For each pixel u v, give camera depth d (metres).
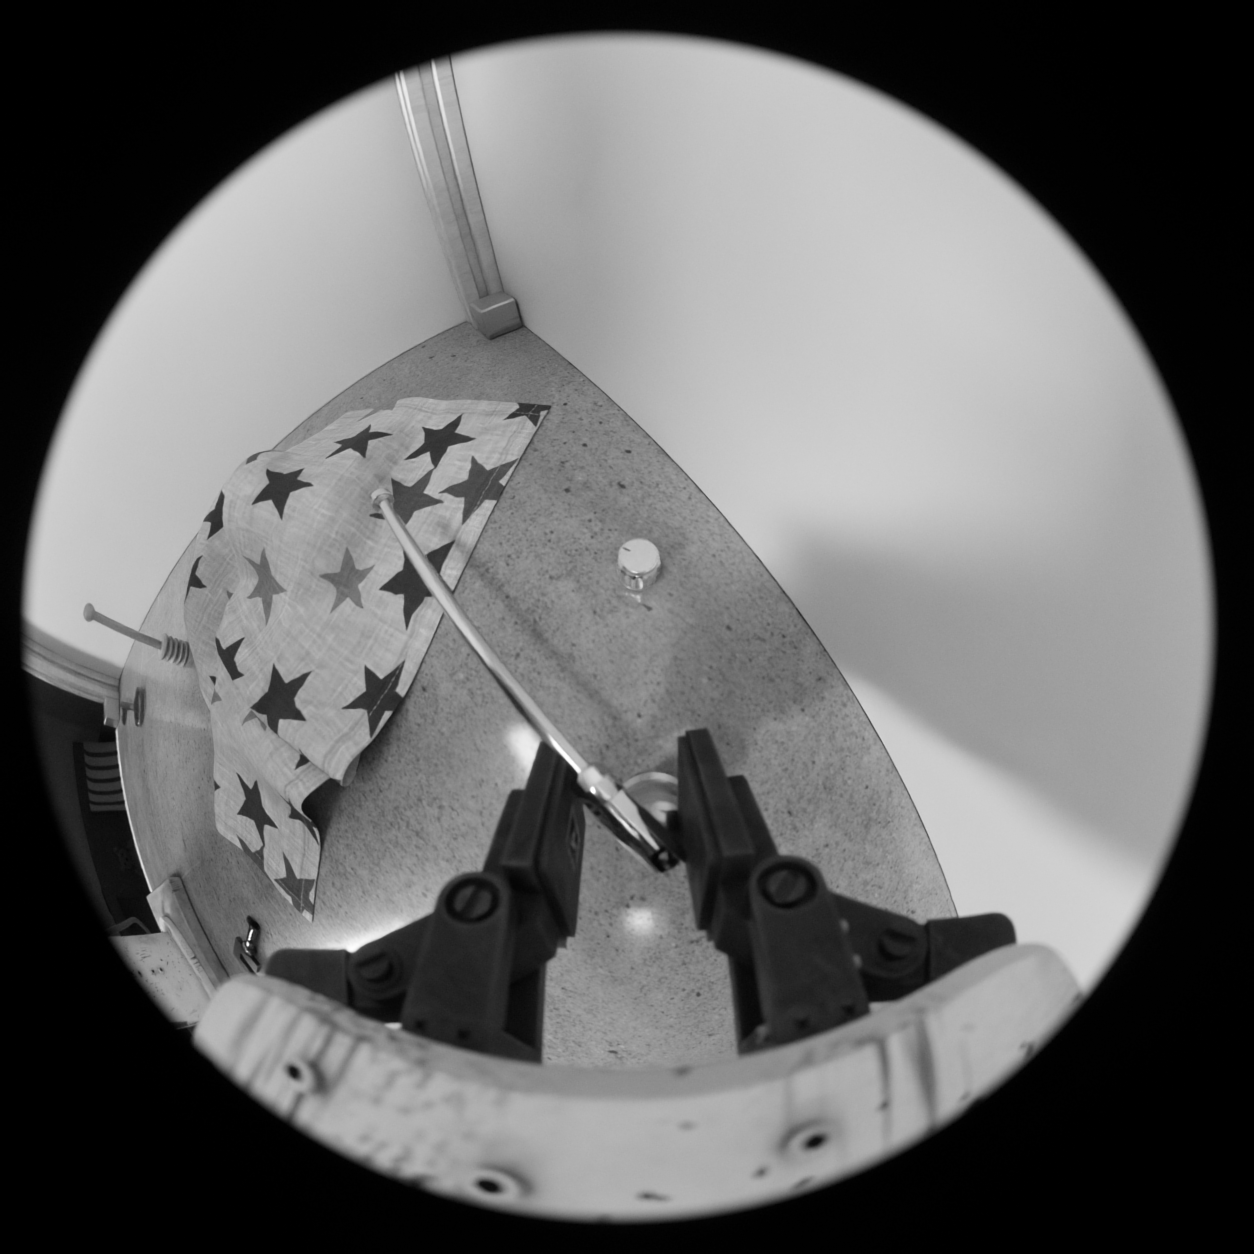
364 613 0.140
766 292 0.059
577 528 0.149
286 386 0.160
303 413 0.190
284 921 0.094
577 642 0.135
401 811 0.117
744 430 0.104
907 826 0.107
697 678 0.129
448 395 0.183
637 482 0.155
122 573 0.107
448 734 0.126
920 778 0.101
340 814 0.116
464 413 0.173
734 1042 0.080
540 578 0.143
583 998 0.093
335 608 0.140
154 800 0.104
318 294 0.117
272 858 0.105
